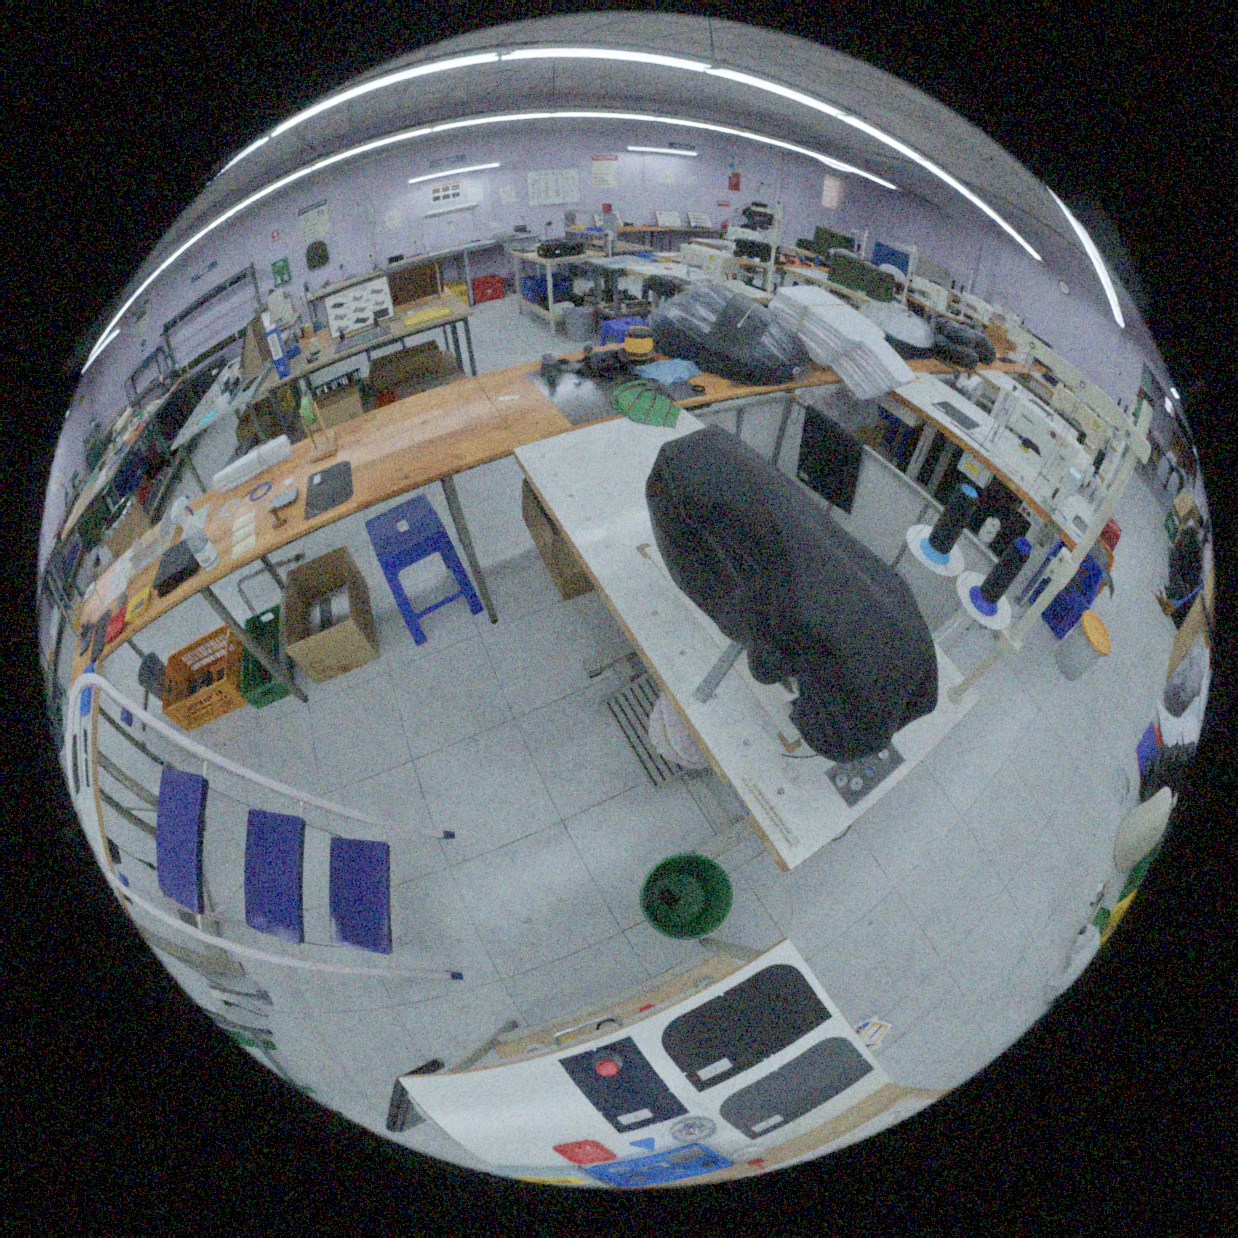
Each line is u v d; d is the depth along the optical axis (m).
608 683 1.633
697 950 1.057
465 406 1.421
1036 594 1.886
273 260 3.324
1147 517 2.812
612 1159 0.237
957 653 1.688
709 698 0.765
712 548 0.781
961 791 1.302
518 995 0.952
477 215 4.455
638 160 4.598
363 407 2.482
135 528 1.587
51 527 1.275
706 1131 0.295
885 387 1.497
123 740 1.219
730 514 0.673
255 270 3.244
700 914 1.108
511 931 1.086
